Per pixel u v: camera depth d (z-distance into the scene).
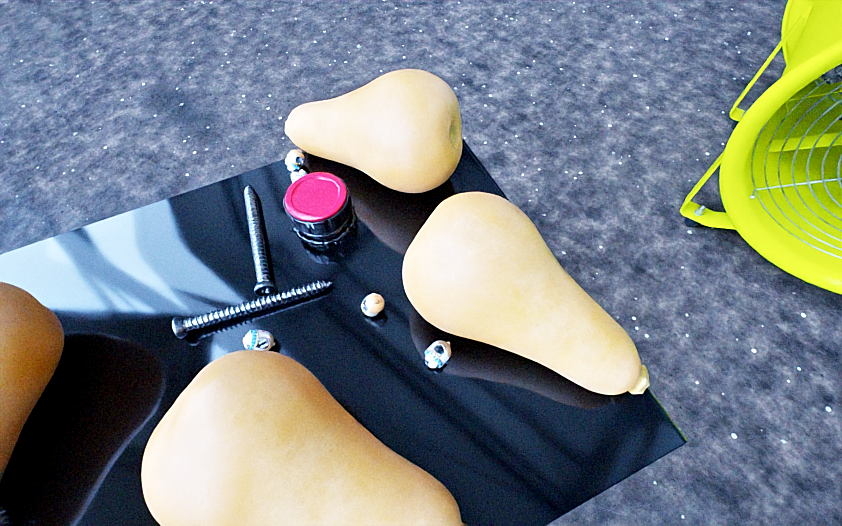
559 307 0.175
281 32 0.962
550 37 0.924
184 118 0.819
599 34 0.925
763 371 0.538
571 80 0.846
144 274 0.239
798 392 0.524
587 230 0.658
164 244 0.249
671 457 0.490
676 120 0.779
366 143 0.222
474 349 0.211
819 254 0.532
